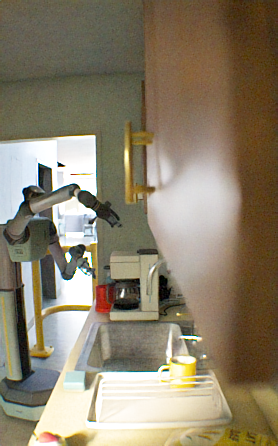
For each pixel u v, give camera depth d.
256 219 0.111
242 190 0.110
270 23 0.108
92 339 1.680
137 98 3.361
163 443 0.867
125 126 0.587
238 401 1.064
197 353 1.482
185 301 0.224
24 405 2.419
